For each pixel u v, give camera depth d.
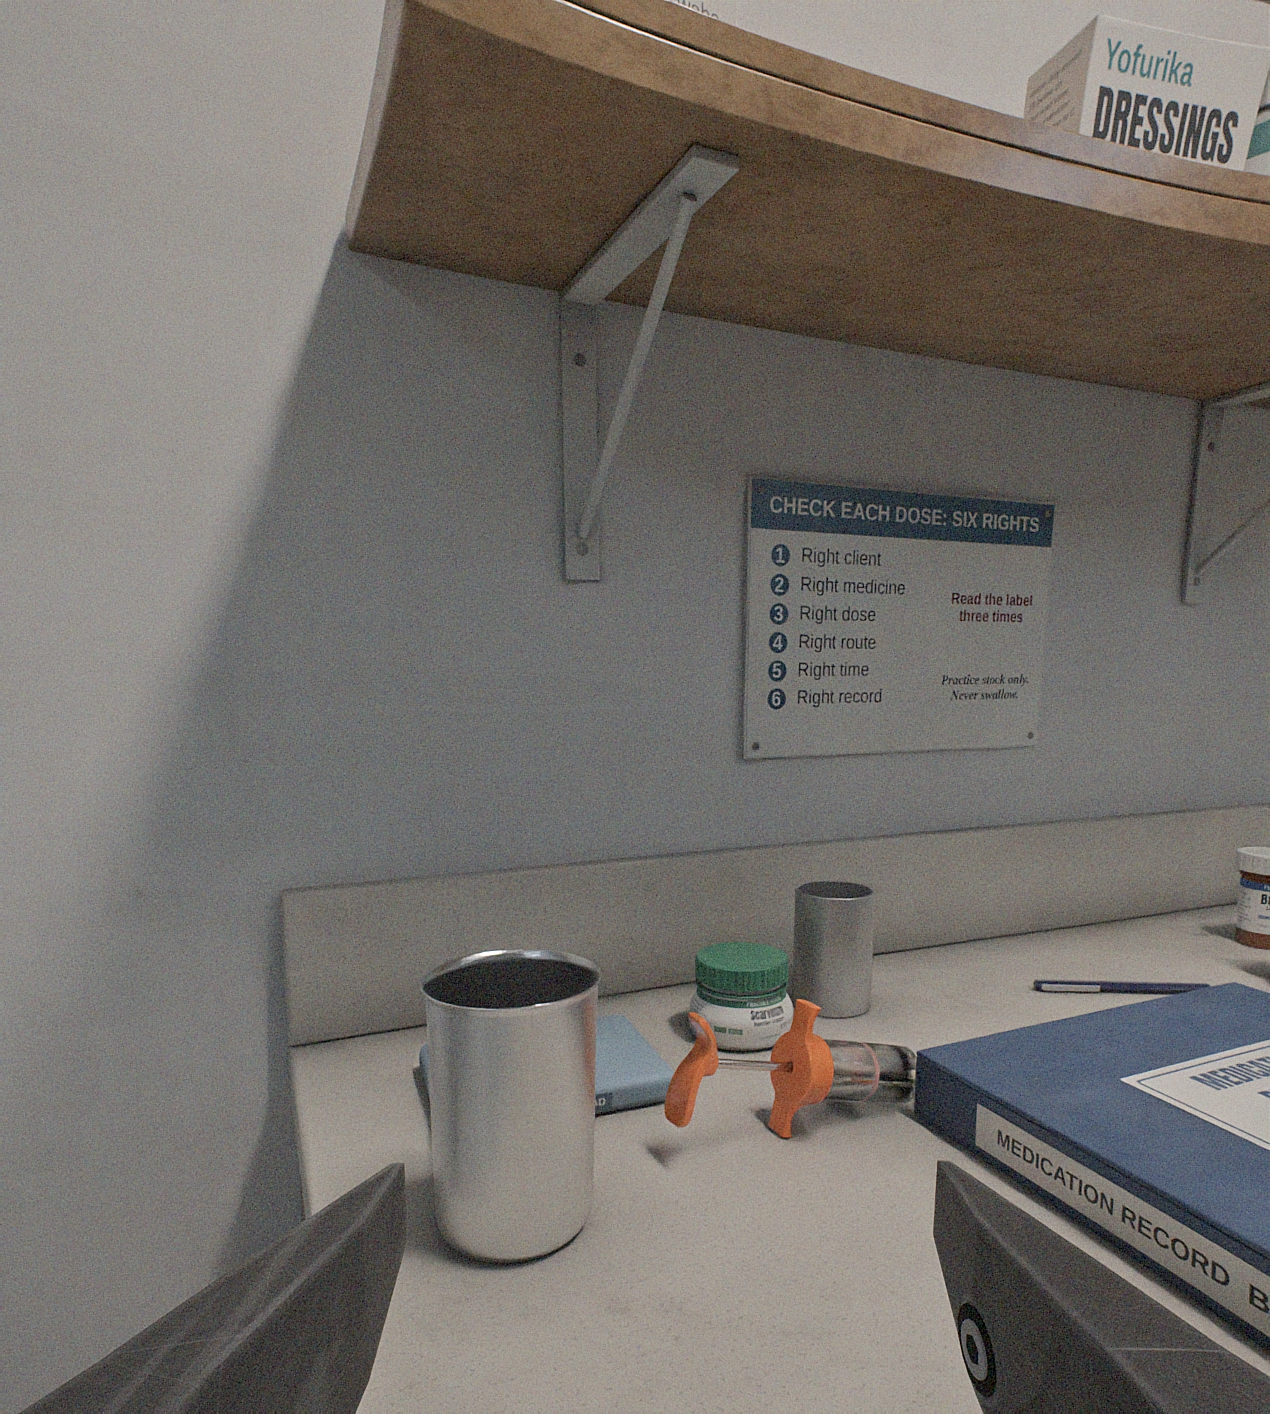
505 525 0.644
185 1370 0.078
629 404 0.574
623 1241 0.418
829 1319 0.372
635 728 0.706
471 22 0.384
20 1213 0.585
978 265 0.587
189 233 0.551
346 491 0.600
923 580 0.790
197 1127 0.617
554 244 0.562
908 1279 0.396
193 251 0.552
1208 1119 0.457
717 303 0.650
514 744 0.668
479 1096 0.385
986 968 0.782
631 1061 0.553
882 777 0.810
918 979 0.752
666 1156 0.486
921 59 0.728
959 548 0.800
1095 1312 0.086
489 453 0.634
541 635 0.665
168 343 0.552
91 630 0.555
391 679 0.627
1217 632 0.958
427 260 0.589
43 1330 0.601
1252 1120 0.458
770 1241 0.419
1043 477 0.836
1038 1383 0.091
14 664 0.543
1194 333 0.715
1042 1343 0.090
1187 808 0.977
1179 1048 0.539
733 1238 0.421
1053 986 0.727
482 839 0.668
